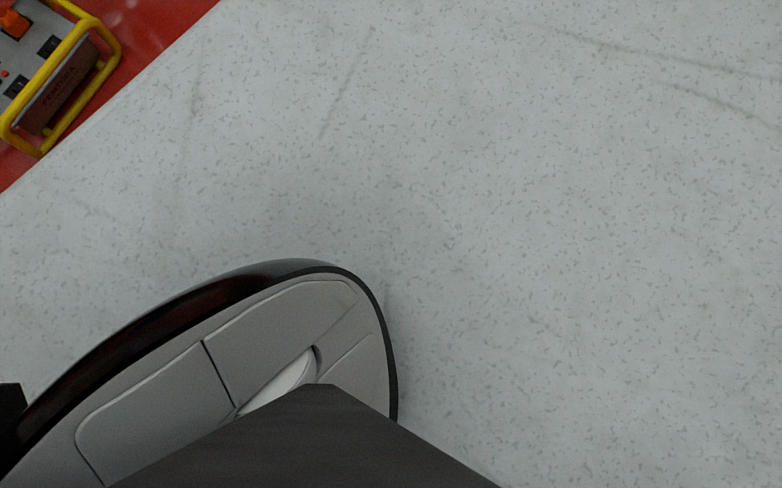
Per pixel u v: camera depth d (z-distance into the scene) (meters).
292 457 0.051
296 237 0.175
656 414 0.164
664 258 0.171
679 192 0.174
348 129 0.180
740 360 0.166
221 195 0.177
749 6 0.183
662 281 0.170
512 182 0.176
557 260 0.171
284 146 0.179
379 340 0.151
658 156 0.176
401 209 0.175
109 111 0.183
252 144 0.180
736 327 0.167
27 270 0.175
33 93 0.869
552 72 0.181
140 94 0.183
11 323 0.172
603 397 0.165
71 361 0.170
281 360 0.125
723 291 0.169
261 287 0.118
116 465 0.107
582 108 0.179
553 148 0.177
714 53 0.181
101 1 1.006
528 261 0.172
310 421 0.071
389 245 0.173
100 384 0.102
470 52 0.183
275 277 0.120
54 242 0.176
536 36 0.183
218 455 0.051
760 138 0.176
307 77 0.183
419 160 0.178
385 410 0.156
